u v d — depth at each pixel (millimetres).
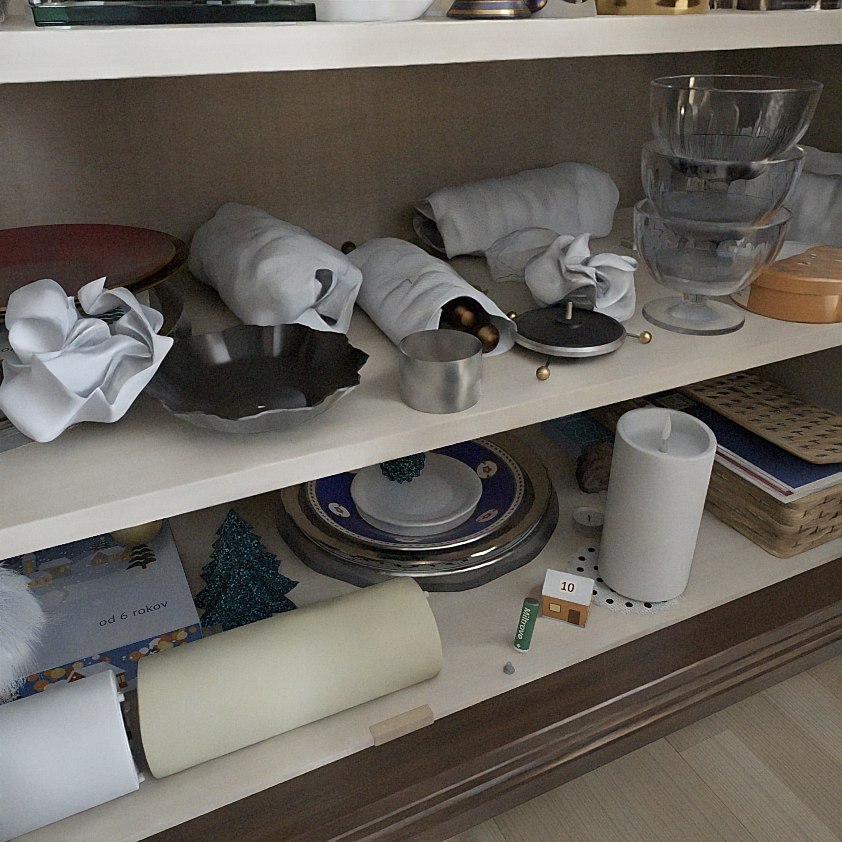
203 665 578
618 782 758
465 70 865
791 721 820
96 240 716
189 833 564
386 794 590
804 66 894
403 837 603
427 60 410
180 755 561
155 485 459
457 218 812
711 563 813
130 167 760
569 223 860
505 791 637
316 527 792
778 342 642
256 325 591
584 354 587
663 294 743
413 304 607
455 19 445
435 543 770
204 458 486
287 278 607
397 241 715
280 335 591
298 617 622
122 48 348
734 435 875
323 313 658
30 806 519
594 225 881
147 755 549
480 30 416
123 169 758
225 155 794
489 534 809
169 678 568
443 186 916
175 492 459
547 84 916
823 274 661
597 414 1103
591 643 714
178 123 761
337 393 496
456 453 943
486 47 421
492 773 630
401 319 612
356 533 788
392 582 662
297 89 796
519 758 638
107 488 457
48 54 337
